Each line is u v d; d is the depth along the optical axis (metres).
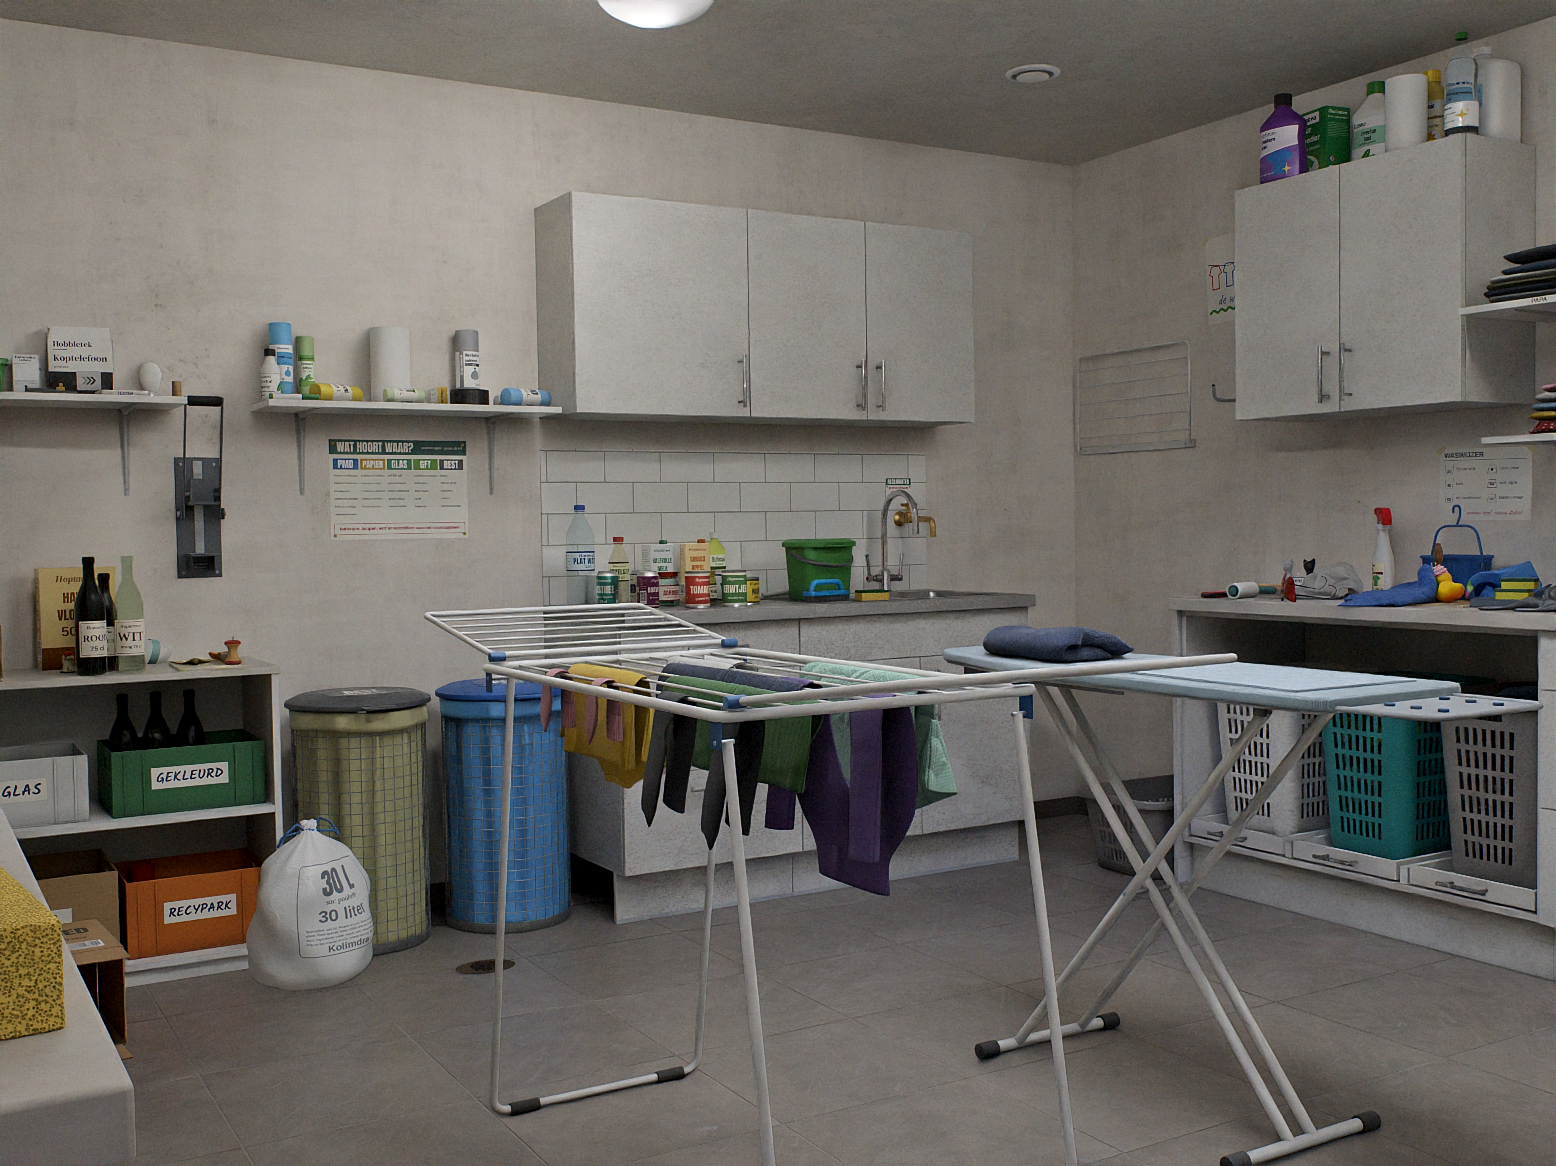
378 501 4.586
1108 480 5.812
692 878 4.578
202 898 4.025
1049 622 5.930
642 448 5.027
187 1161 2.819
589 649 2.936
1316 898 4.384
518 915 4.392
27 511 4.106
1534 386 4.305
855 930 4.344
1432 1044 3.336
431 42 4.304
